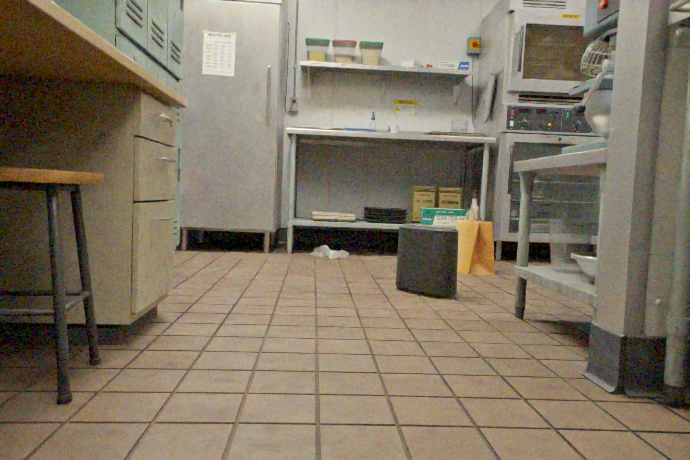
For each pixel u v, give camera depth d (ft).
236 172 12.531
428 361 4.984
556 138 13.091
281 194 14.938
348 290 8.525
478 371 4.762
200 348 5.090
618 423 3.792
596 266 5.047
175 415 3.592
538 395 4.247
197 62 12.329
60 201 4.962
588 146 6.017
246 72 12.408
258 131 12.505
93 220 4.989
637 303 4.353
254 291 8.042
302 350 5.155
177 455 3.065
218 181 12.519
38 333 5.054
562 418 3.822
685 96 4.282
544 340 5.932
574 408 4.020
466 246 11.000
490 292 8.835
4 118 4.889
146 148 5.167
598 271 5.017
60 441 3.191
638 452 3.366
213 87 12.384
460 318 6.821
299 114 15.104
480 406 3.964
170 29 8.500
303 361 4.824
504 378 4.613
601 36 6.270
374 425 3.583
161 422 3.494
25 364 4.491
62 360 3.726
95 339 4.500
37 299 5.002
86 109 4.927
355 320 6.466
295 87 14.991
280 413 3.683
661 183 4.313
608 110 6.088
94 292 5.030
